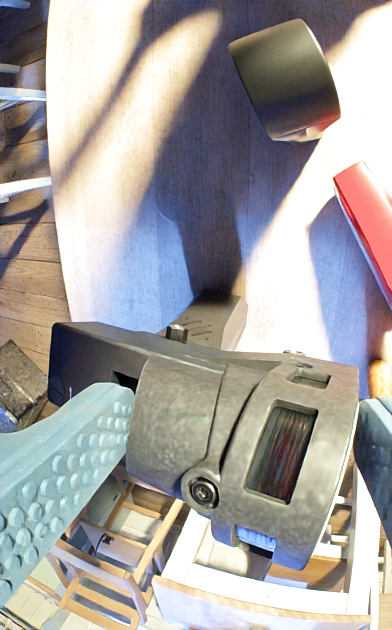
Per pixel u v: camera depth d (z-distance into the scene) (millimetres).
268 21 197
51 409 1850
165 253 317
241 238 286
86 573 1175
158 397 77
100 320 382
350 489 1337
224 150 258
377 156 218
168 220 301
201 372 89
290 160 244
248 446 58
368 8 162
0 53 1002
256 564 1556
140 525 1894
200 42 221
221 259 300
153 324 357
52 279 1399
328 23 182
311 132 164
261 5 191
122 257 335
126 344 108
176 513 1183
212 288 316
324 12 178
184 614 887
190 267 314
